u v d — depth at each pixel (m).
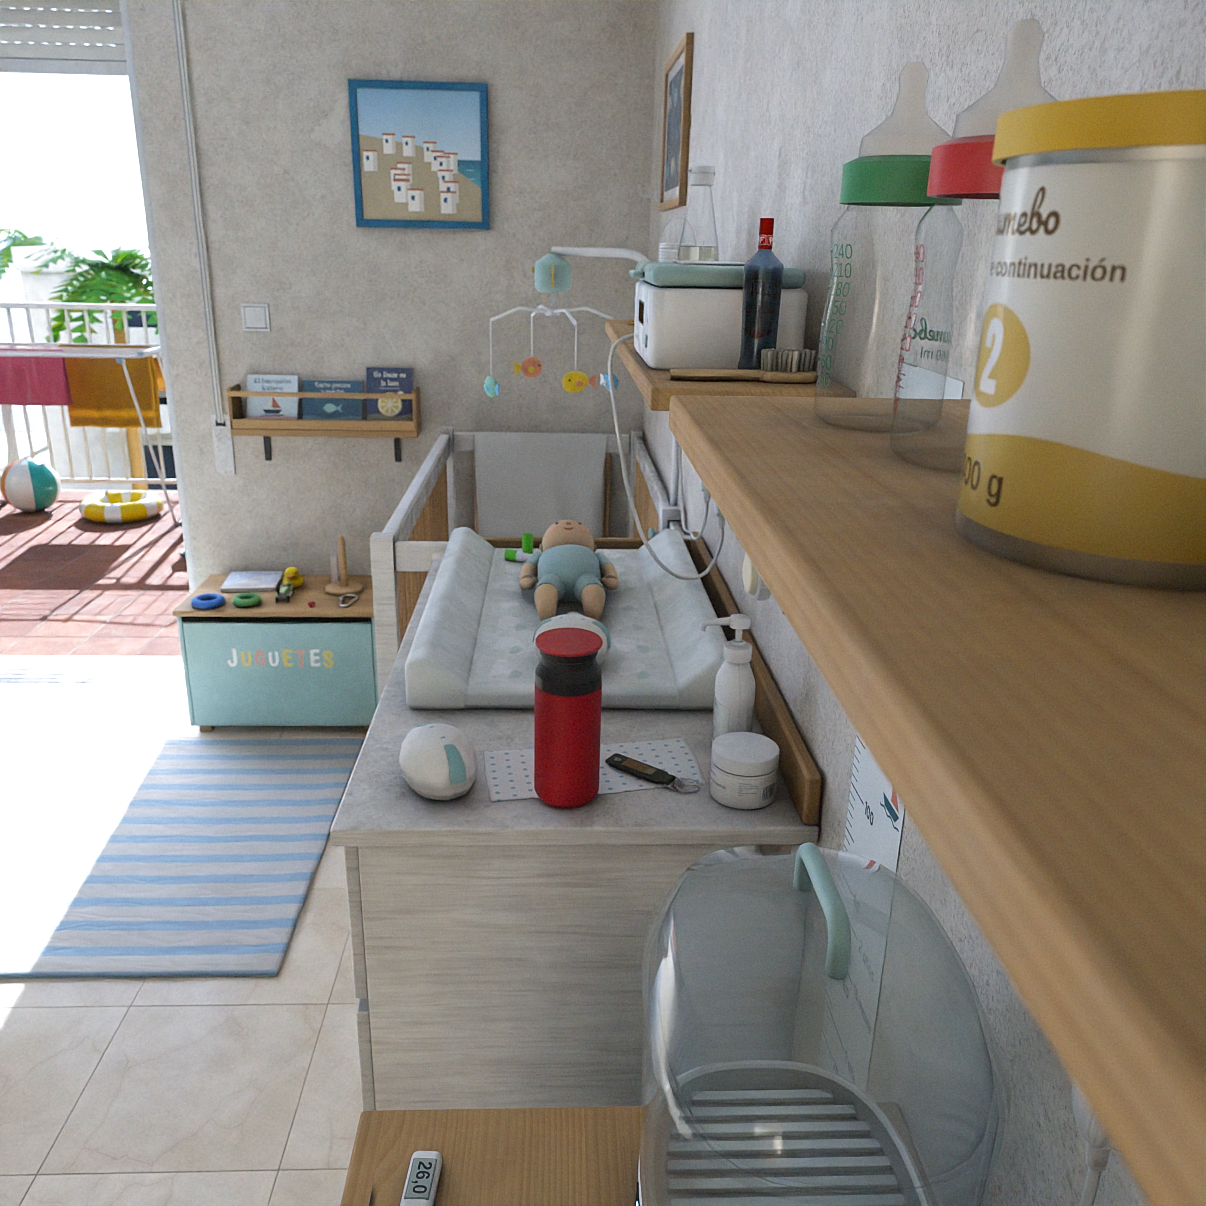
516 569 1.824
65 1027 2.024
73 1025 2.030
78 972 2.160
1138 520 0.279
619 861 1.116
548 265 2.205
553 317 3.214
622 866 1.118
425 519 2.674
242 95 2.970
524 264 3.157
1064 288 0.277
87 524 5.517
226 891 2.444
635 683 1.362
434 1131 0.810
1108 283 0.268
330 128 3.008
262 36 2.921
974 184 0.393
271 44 2.929
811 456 0.455
